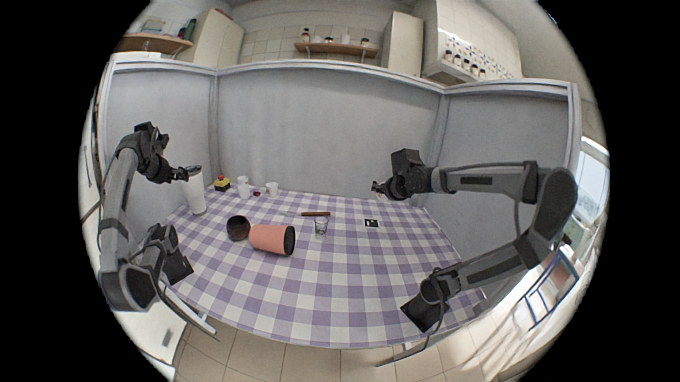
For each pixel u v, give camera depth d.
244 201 0.681
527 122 0.239
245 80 0.624
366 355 0.609
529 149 0.244
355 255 0.496
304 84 0.655
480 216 0.438
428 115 0.708
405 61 0.901
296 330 0.245
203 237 0.417
